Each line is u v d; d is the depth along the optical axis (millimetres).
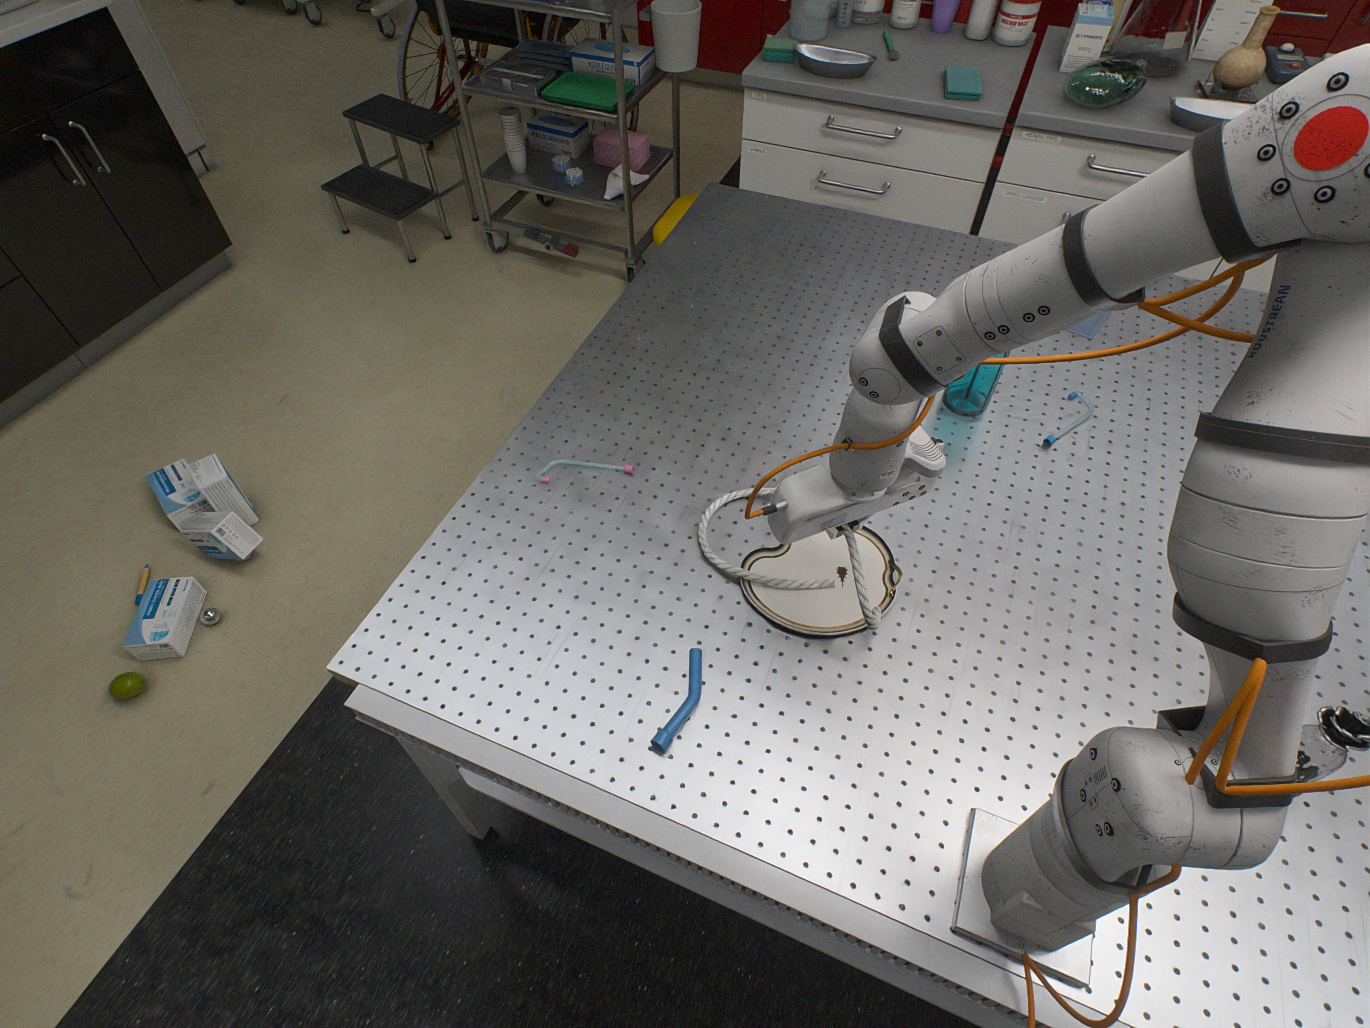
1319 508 431
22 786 1597
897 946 751
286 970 1380
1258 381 462
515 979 1366
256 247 2873
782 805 835
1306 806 836
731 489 1124
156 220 2433
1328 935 754
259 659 1776
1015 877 692
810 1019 1325
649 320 1383
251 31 4226
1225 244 429
